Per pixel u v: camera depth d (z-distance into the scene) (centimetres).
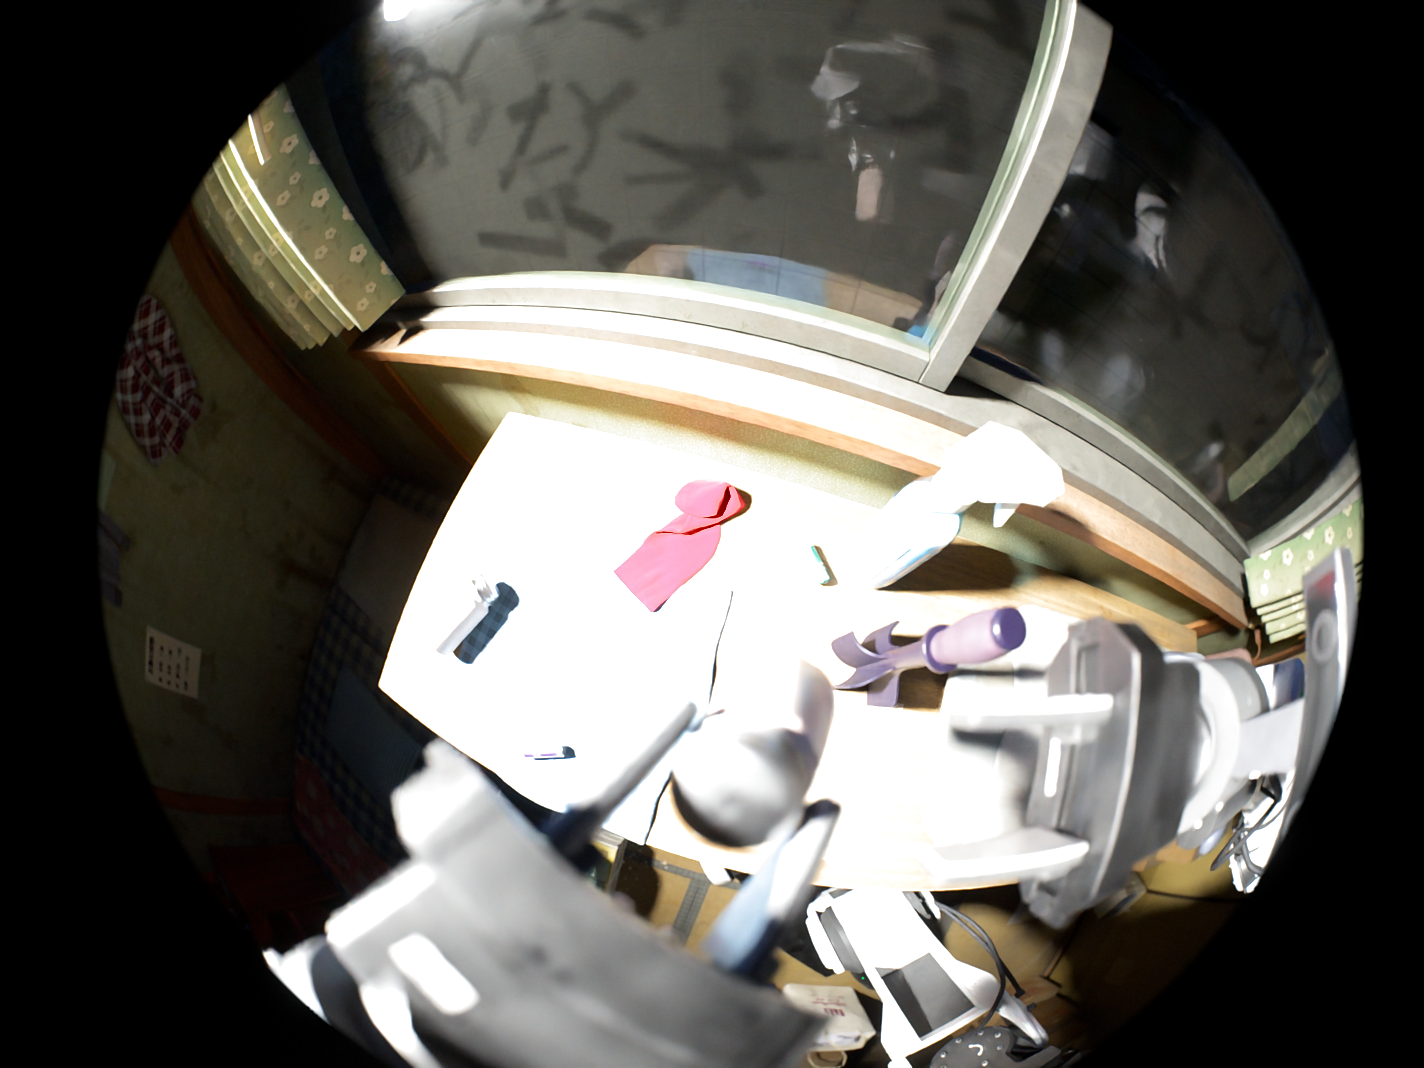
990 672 35.9
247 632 59.2
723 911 78.3
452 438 74.2
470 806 5.3
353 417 85.3
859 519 46.4
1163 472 26.8
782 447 44.9
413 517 114.0
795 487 47.9
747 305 30.8
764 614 41.7
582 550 44.0
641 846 86.7
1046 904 6.2
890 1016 16.5
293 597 84.1
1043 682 35.0
